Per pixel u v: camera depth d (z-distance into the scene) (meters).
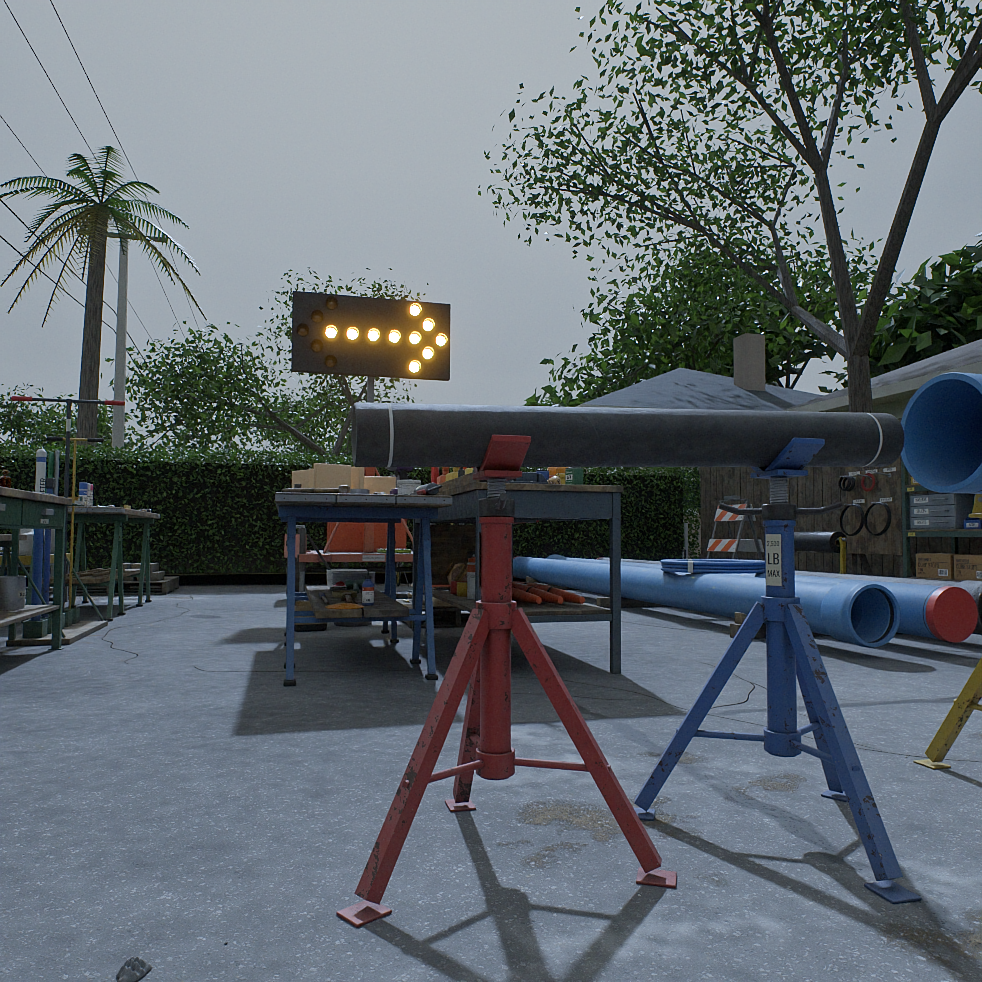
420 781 1.335
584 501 3.504
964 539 6.738
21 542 6.210
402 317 7.488
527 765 1.464
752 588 4.784
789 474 1.630
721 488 10.524
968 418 1.960
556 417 1.499
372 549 7.429
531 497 3.440
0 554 6.318
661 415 1.564
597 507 3.519
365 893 1.255
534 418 1.485
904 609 4.178
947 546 6.910
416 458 1.439
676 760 1.691
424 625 5.219
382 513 3.525
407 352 7.484
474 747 1.682
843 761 1.448
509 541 1.494
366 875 1.275
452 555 5.153
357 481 4.138
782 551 1.643
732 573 5.485
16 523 3.459
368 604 3.467
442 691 1.405
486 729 1.467
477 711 1.634
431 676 3.322
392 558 4.652
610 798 1.411
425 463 1.457
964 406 1.935
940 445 1.950
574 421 1.504
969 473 1.930
